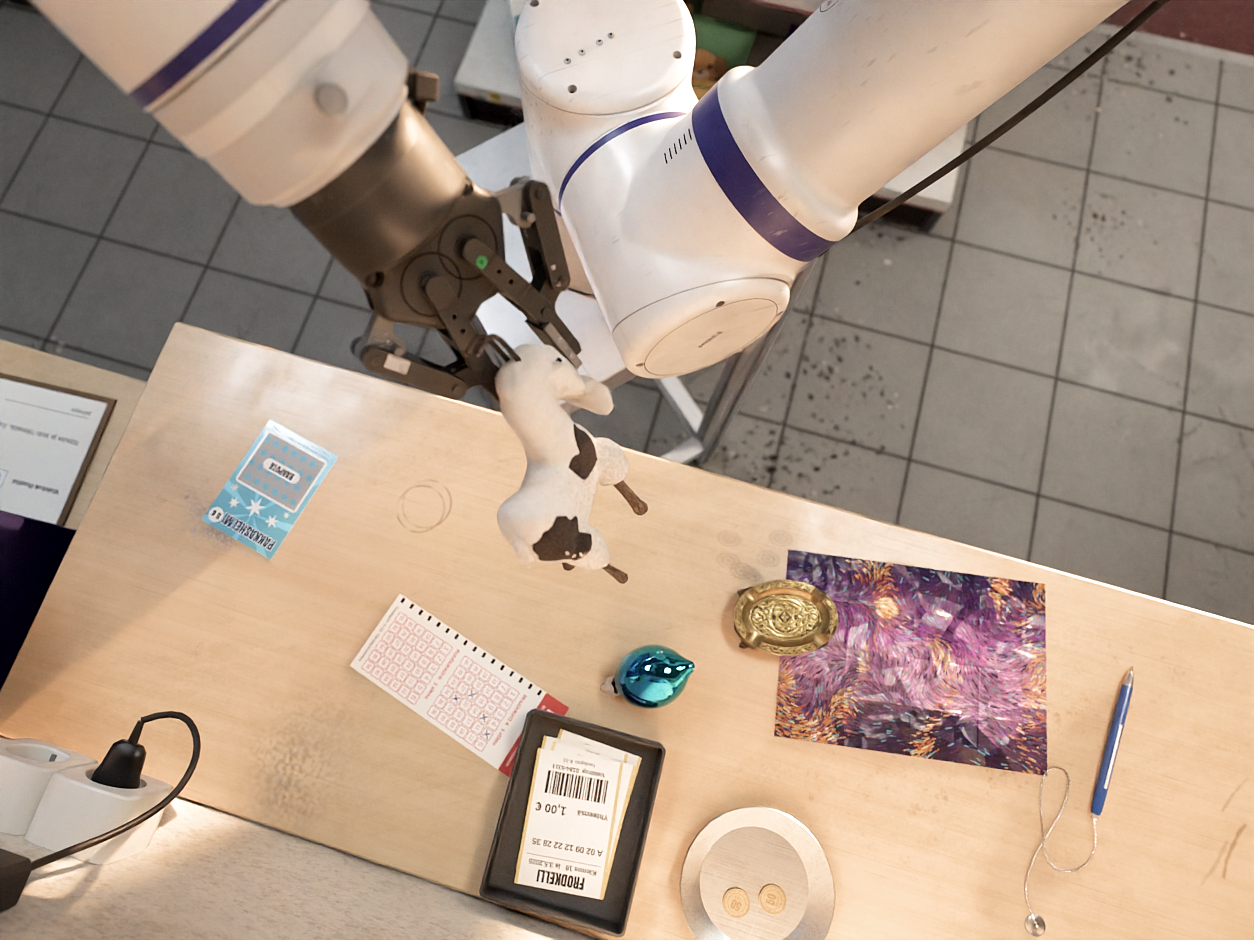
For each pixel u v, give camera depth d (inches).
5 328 73.25
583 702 27.92
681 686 26.15
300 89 10.83
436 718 27.82
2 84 80.51
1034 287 72.91
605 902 26.12
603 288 25.42
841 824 26.76
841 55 19.45
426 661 28.34
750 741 27.50
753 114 21.08
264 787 27.33
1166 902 25.99
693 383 70.87
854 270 73.63
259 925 19.69
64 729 27.93
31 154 78.24
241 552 29.52
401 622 28.72
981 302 72.59
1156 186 75.55
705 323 24.40
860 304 72.70
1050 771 27.11
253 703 28.07
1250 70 78.89
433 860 26.64
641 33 24.93
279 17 10.49
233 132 11.20
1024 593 28.68
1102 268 73.33
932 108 19.43
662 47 24.78
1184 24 80.48
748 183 21.36
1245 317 71.83
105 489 30.24
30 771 20.82
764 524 29.52
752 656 28.26
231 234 75.55
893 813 26.82
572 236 26.89
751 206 21.68
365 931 21.24
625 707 27.86
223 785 27.36
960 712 27.62
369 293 14.37
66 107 79.66
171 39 10.17
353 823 26.98
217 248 75.17
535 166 29.64
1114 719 27.30
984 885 26.20
